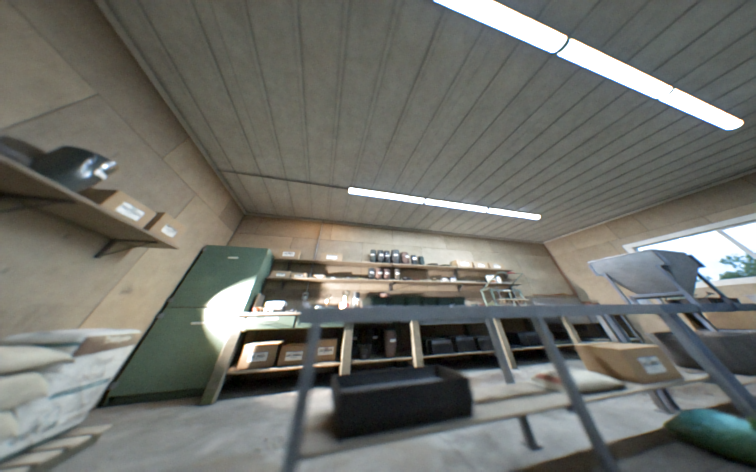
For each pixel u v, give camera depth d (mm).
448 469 841
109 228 1310
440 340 2417
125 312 1662
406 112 1879
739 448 824
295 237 3475
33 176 842
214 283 2289
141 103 1498
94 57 1193
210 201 2499
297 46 1400
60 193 953
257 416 1352
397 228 4237
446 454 932
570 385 862
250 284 2382
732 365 1297
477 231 4573
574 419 1211
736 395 1065
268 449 1002
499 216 3904
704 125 2089
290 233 3495
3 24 879
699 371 1372
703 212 3067
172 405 1570
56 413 961
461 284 3602
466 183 2908
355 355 2394
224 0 1198
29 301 1105
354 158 2402
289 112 1852
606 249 4075
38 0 959
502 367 1179
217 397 1645
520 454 920
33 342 975
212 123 1936
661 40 1424
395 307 895
